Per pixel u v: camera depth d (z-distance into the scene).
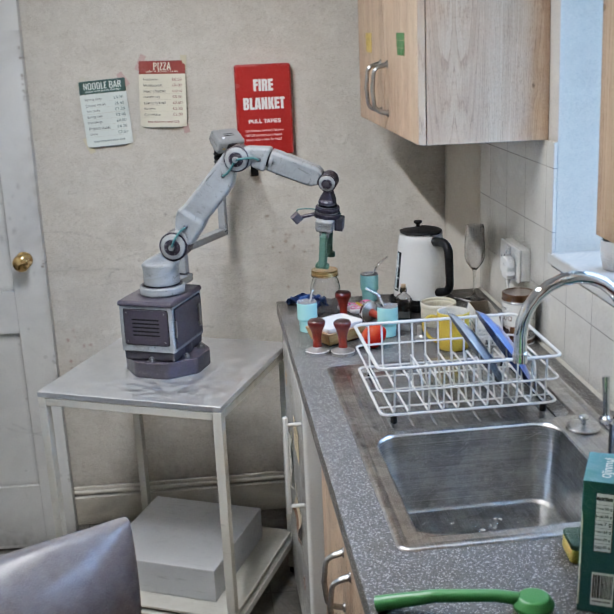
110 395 2.535
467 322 2.339
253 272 3.296
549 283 1.612
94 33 3.033
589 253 2.254
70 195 3.161
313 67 3.133
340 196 3.257
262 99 3.103
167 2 3.031
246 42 3.089
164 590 2.736
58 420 3.185
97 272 3.240
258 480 3.487
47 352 3.119
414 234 2.651
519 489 1.932
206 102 3.127
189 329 2.690
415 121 2.244
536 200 2.348
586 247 2.274
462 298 2.803
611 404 1.974
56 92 3.069
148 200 3.193
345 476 1.723
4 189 2.968
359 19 2.905
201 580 2.686
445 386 1.927
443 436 1.892
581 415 1.868
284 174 2.522
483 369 2.229
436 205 3.300
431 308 2.524
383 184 3.261
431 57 2.177
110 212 3.190
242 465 3.484
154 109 3.106
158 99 3.104
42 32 3.015
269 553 2.938
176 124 3.121
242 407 3.424
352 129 3.200
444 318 2.207
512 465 1.920
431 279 2.669
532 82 2.216
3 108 2.902
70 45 3.035
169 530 2.895
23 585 1.813
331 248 2.640
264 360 2.756
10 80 2.882
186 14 3.047
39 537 3.296
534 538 1.482
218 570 2.696
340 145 3.211
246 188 3.216
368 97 2.634
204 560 2.721
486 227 2.793
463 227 3.081
